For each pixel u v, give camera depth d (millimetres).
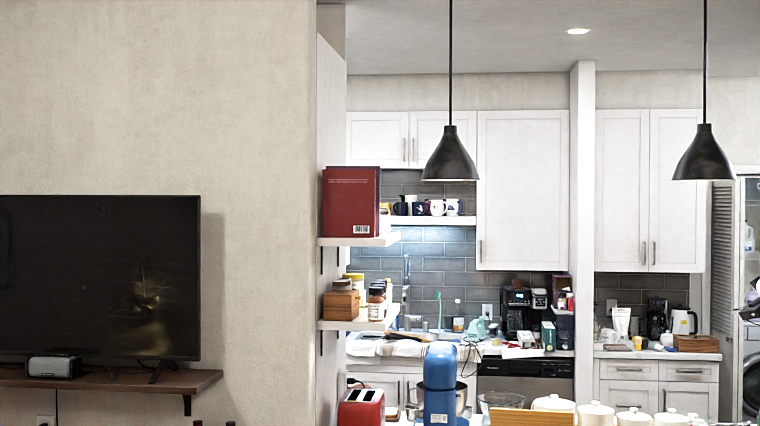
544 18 3512
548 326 4685
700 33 3804
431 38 3960
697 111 4834
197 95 2624
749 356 5306
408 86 5089
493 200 5010
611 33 3818
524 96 4994
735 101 5125
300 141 2581
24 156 2709
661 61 4576
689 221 4855
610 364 4632
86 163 2679
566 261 4950
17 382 2444
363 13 3434
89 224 2532
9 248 2570
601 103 4933
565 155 4942
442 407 2749
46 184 2699
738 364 4761
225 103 2612
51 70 2691
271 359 2604
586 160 4555
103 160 2671
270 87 2591
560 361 4670
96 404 2687
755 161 5114
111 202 2521
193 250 2488
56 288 2550
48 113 2695
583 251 4565
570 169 4904
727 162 2580
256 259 2606
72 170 2686
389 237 2751
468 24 3640
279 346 2600
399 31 3798
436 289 5390
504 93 5010
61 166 2691
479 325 5055
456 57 4484
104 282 2528
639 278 5213
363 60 4593
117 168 2665
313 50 2613
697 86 4856
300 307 2589
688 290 5174
